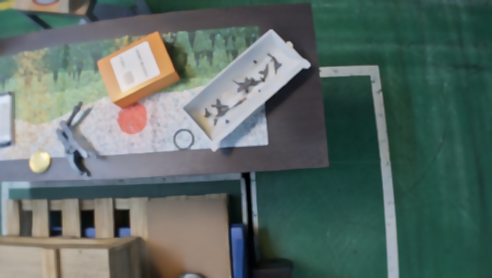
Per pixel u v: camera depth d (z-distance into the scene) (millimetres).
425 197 1647
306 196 1662
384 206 1645
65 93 973
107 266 1114
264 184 1675
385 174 1670
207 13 1004
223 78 929
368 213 1642
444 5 1814
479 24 1794
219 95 950
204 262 1490
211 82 904
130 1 1847
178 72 975
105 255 1120
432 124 1705
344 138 1703
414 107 1721
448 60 1760
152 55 908
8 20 1857
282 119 949
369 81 1747
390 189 1658
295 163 930
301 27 991
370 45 1778
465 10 1808
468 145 1684
